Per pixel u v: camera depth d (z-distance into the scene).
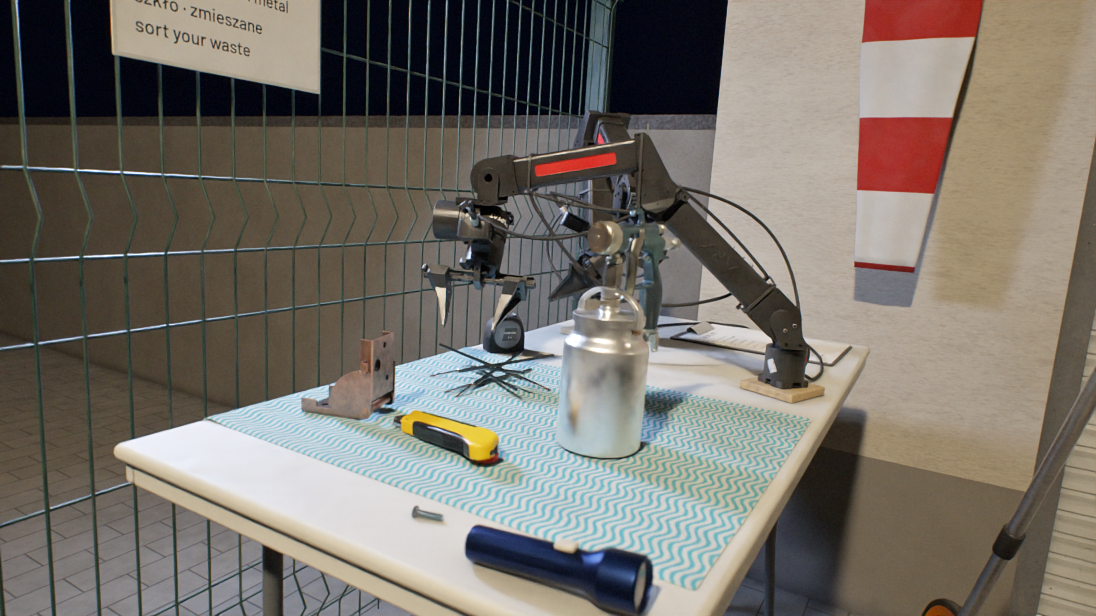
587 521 0.600
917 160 1.469
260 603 1.654
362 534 0.557
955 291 1.566
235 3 0.903
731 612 1.731
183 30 0.849
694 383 1.076
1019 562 1.676
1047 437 1.619
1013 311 1.514
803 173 1.703
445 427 0.744
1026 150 1.470
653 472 0.715
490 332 1.183
